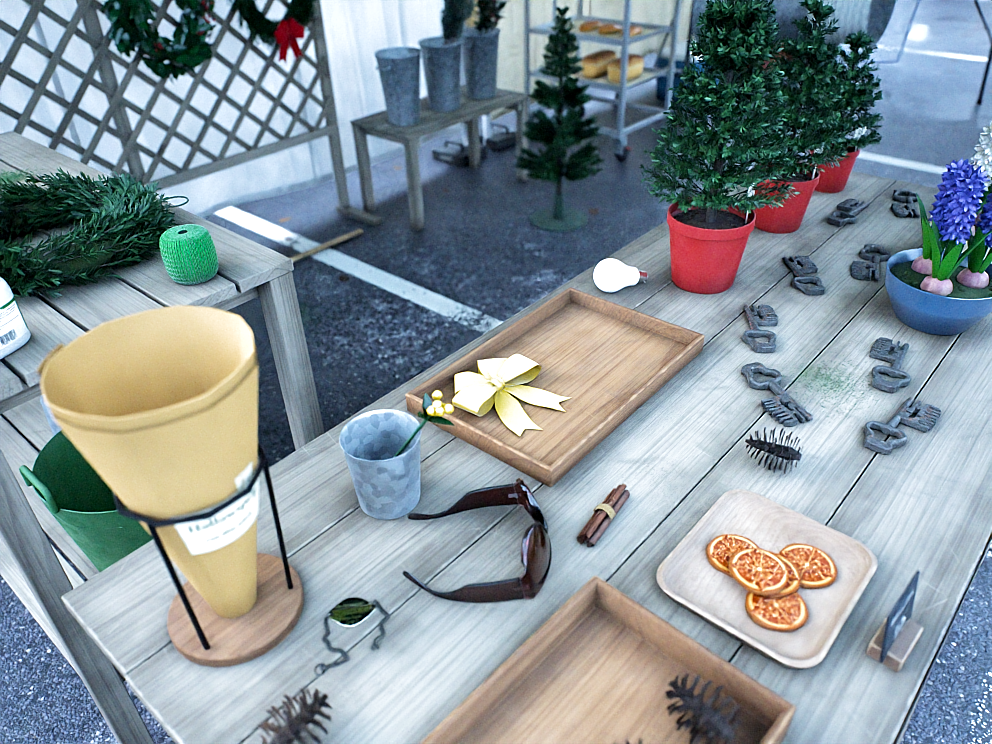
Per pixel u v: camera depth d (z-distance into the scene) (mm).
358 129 3344
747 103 1167
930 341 1211
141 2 2492
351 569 865
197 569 724
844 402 1089
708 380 1143
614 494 929
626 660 753
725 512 910
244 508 702
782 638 768
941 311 1172
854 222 1574
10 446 1761
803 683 734
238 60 2888
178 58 2636
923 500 927
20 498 1015
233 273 1169
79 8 2428
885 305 1306
